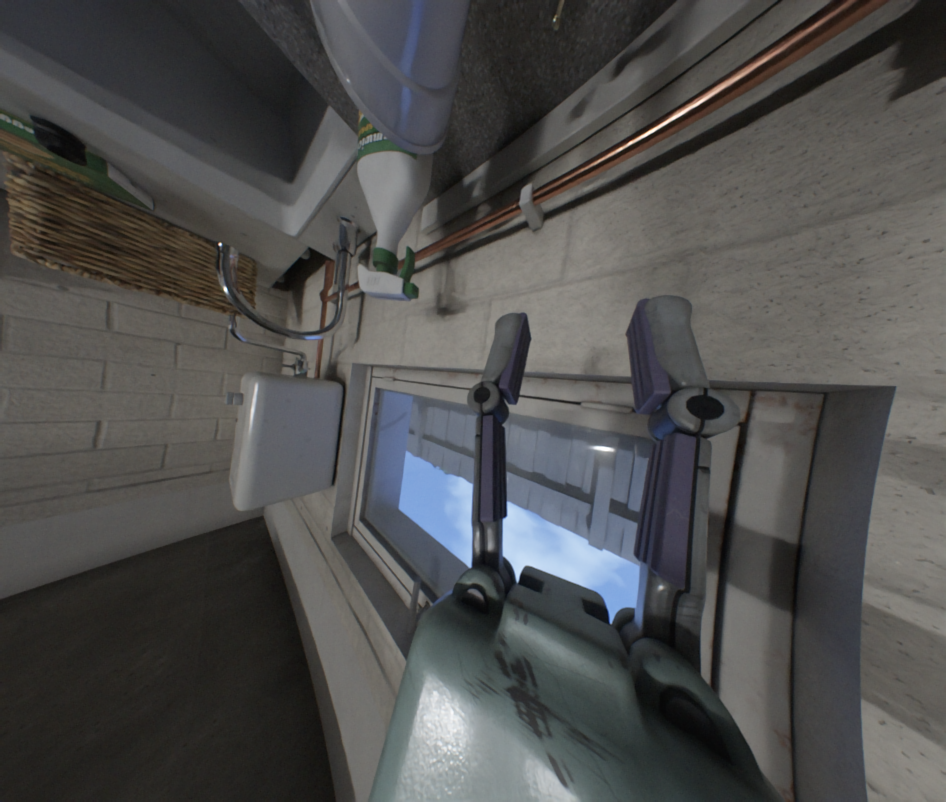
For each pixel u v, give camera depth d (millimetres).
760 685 194
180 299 757
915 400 140
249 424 511
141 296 932
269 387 523
